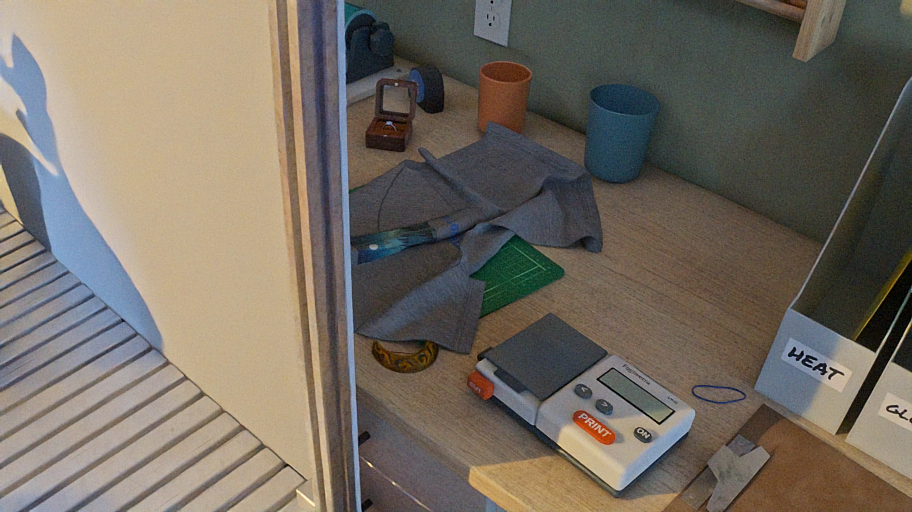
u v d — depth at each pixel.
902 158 0.906
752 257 1.015
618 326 0.898
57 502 0.782
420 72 1.246
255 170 0.607
